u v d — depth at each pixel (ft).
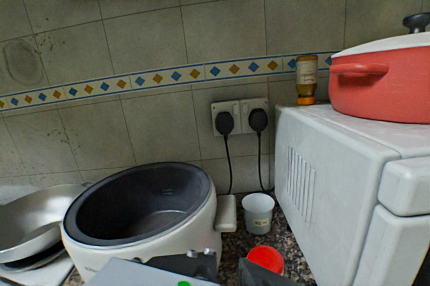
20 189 2.043
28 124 1.777
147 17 1.455
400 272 0.511
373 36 1.449
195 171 1.250
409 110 0.675
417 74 0.625
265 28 1.463
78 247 0.722
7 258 1.104
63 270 1.234
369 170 0.538
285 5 1.402
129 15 1.451
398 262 0.497
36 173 1.963
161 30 1.486
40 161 1.912
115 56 1.558
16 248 1.089
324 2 1.384
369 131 0.678
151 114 1.719
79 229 0.886
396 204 0.451
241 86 1.620
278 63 1.547
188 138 1.787
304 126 0.973
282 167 1.431
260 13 1.428
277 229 1.424
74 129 1.783
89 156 1.876
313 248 0.969
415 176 0.412
